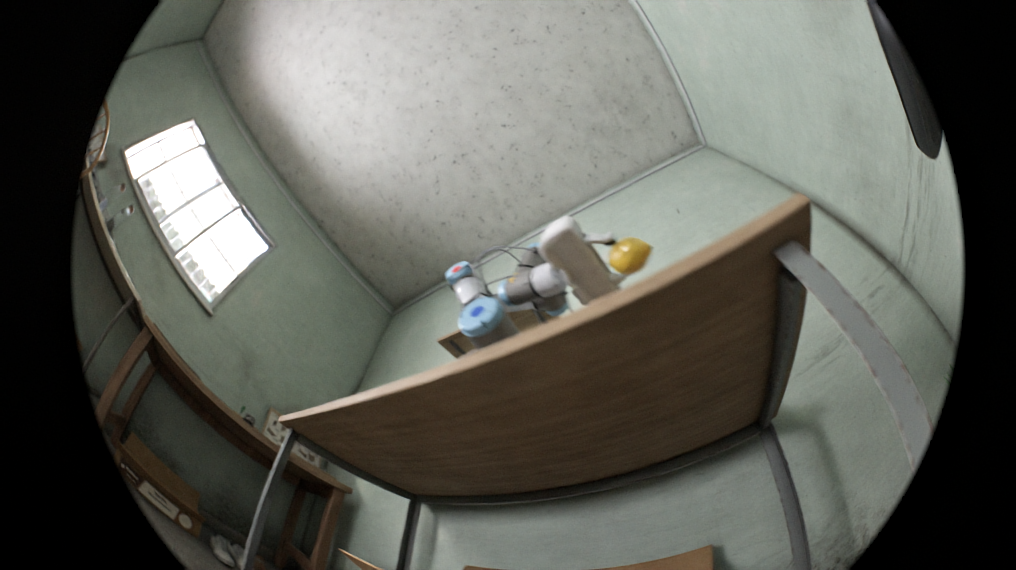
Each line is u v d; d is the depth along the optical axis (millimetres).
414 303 2669
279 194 2023
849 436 289
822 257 672
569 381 363
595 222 1860
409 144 1981
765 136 994
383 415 461
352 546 807
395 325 2542
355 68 1624
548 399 389
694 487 519
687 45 1143
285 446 585
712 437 505
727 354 334
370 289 2679
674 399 394
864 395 314
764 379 379
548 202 2207
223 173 1483
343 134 1916
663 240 1336
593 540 546
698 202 1370
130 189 584
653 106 1737
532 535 638
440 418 442
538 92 1757
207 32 1008
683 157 1811
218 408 688
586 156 1993
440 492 789
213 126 1377
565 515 651
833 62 333
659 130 1830
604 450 502
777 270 255
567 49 1572
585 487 630
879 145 310
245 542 563
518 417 423
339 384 1908
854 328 125
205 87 1235
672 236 1315
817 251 702
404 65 1644
